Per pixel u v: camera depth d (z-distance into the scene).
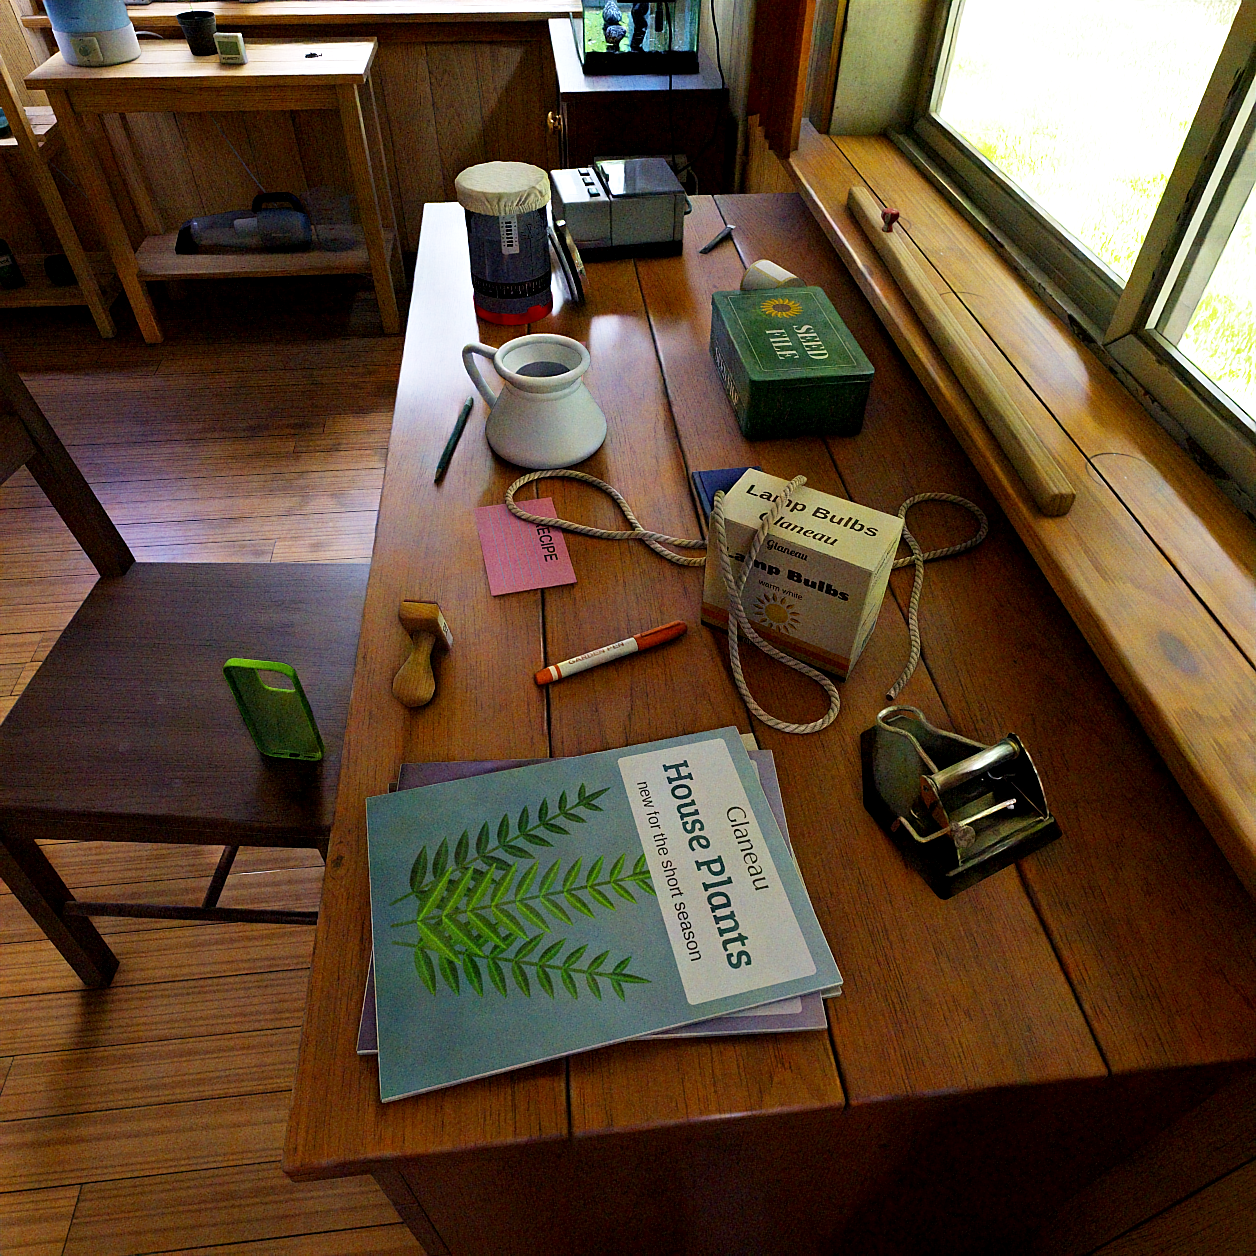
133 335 2.633
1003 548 0.842
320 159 2.671
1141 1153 0.800
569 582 0.799
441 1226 0.670
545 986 0.531
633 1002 0.525
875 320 1.163
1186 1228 0.746
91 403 2.372
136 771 0.998
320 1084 0.506
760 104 1.502
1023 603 0.790
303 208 2.762
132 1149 1.139
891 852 0.614
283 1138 1.150
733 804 0.622
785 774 0.658
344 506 2.073
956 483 0.914
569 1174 0.609
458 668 0.729
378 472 2.169
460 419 0.976
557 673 0.712
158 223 2.634
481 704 0.702
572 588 0.797
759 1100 0.502
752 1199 0.715
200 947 1.327
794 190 1.646
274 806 0.968
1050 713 0.702
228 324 2.689
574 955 0.545
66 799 0.971
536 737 0.680
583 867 0.587
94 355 2.549
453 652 0.741
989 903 0.588
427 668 0.692
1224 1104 0.691
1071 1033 0.530
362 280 2.907
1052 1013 0.538
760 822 0.612
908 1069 0.515
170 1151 1.138
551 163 2.747
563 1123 0.493
